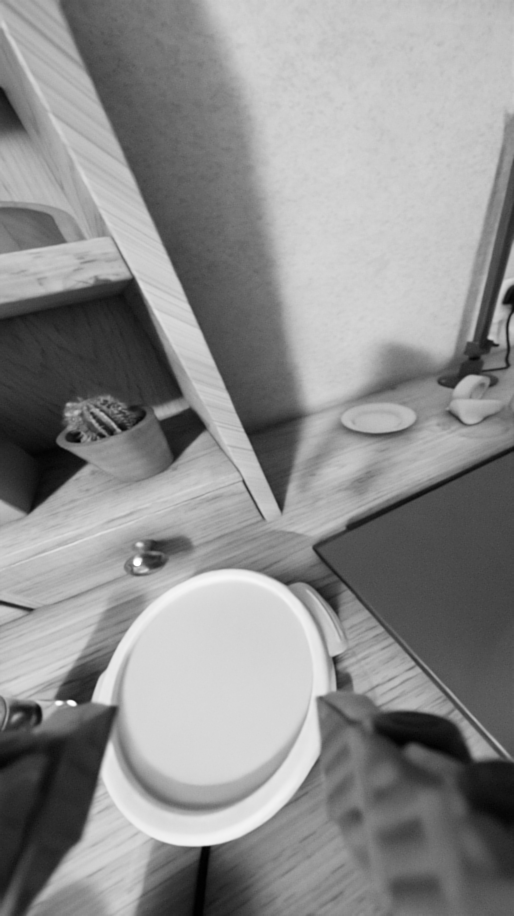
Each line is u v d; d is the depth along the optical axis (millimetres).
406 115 274
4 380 280
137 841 135
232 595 191
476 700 142
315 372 439
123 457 215
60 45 79
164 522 237
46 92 83
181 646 169
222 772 120
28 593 231
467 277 429
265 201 277
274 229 295
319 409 496
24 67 79
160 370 332
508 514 229
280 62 223
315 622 159
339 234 322
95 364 302
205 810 111
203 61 209
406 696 160
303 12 211
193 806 113
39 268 109
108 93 203
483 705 140
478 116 297
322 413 479
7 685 204
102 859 132
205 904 118
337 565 218
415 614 180
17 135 192
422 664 158
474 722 137
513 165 300
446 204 345
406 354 488
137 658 169
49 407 313
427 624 174
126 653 170
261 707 135
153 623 187
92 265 114
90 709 59
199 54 206
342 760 52
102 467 225
